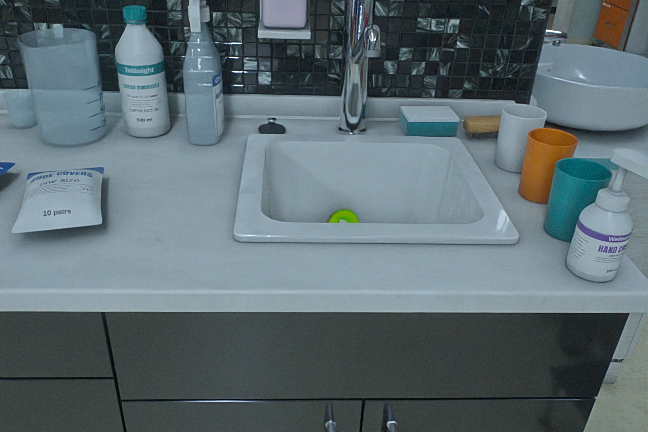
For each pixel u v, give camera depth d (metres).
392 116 1.099
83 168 0.834
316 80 1.075
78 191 0.740
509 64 1.075
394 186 1.016
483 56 1.065
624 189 1.409
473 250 0.733
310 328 0.716
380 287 0.661
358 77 0.983
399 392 0.778
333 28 1.029
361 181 1.010
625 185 1.404
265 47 1.041
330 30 1.032
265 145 0.953
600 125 1.420
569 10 4.902
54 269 0.667
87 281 0.651
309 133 1.033
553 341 0.743
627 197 0.649
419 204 1.031
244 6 1.005
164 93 0.975
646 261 1.520
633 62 1.620
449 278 0.681
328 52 1.052
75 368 0.733
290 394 0.771
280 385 0.762
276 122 1.071
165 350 0.724
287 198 1.016
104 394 0.758
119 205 0.795
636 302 0.677
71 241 0.717
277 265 0.690
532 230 0.779
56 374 0.737
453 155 0.946
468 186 0.861
